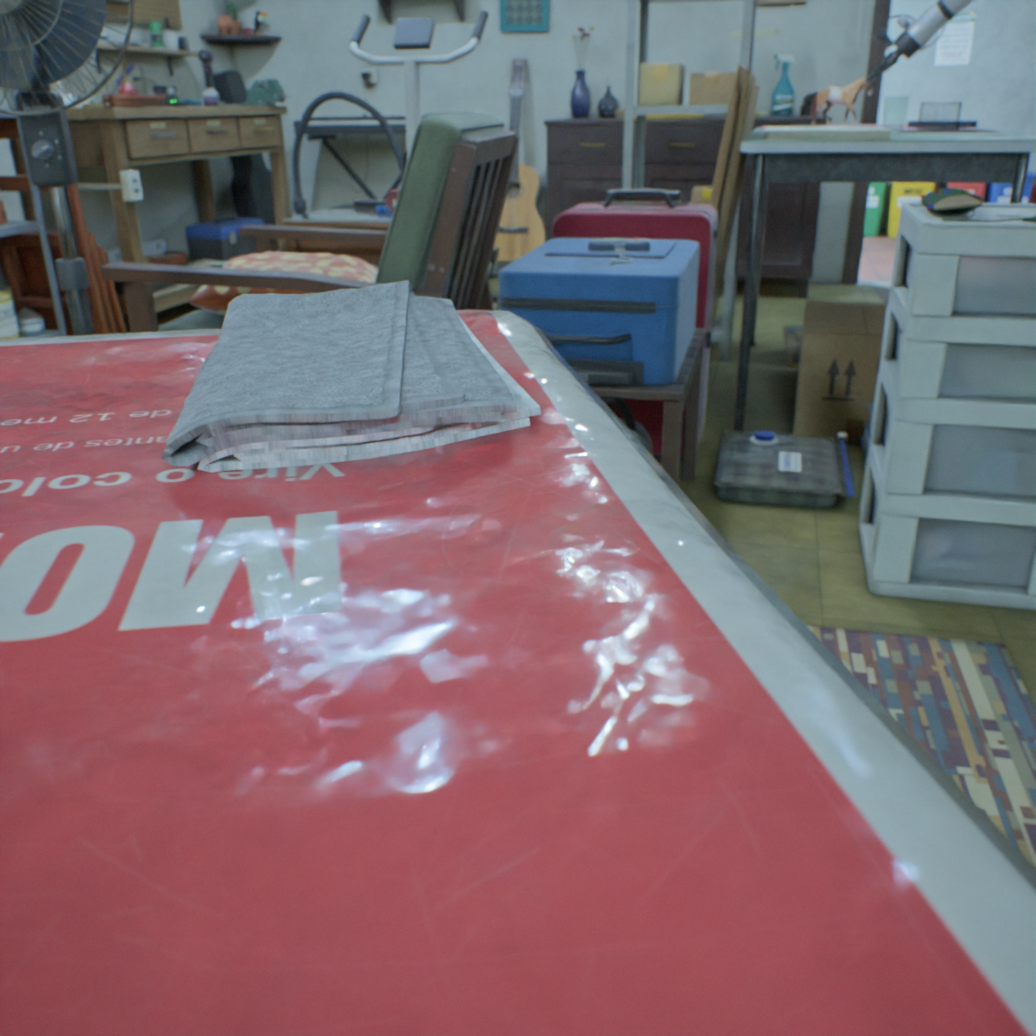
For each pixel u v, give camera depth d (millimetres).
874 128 2421
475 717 278
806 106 4538
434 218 1929
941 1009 177
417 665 306
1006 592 1776
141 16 4471
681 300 1828
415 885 221
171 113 3910
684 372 1912
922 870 210
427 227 1938
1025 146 2238
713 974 190
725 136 2462
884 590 1828
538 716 275
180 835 237
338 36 5090
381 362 535
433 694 290
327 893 219
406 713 283
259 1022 189
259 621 336
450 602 342
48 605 346
